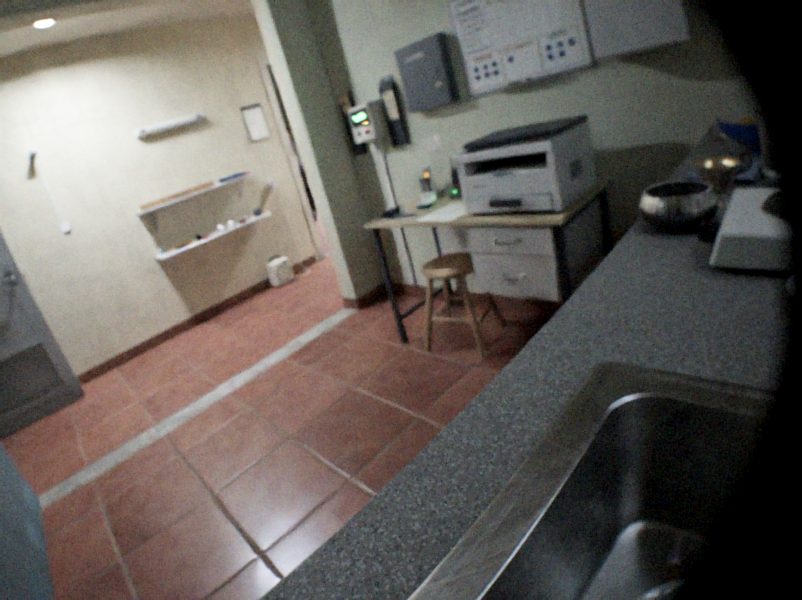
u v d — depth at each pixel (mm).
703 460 348
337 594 299
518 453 370
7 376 2766
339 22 2433
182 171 3639
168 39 3454
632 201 1650
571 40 1548
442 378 1997
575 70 1607
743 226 476
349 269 2945
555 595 335
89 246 3254
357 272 2991
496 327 2263
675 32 1170
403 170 2561
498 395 452
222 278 3942
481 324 2340
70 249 3174
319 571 322
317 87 2662
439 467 386
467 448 397
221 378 2690
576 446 351
